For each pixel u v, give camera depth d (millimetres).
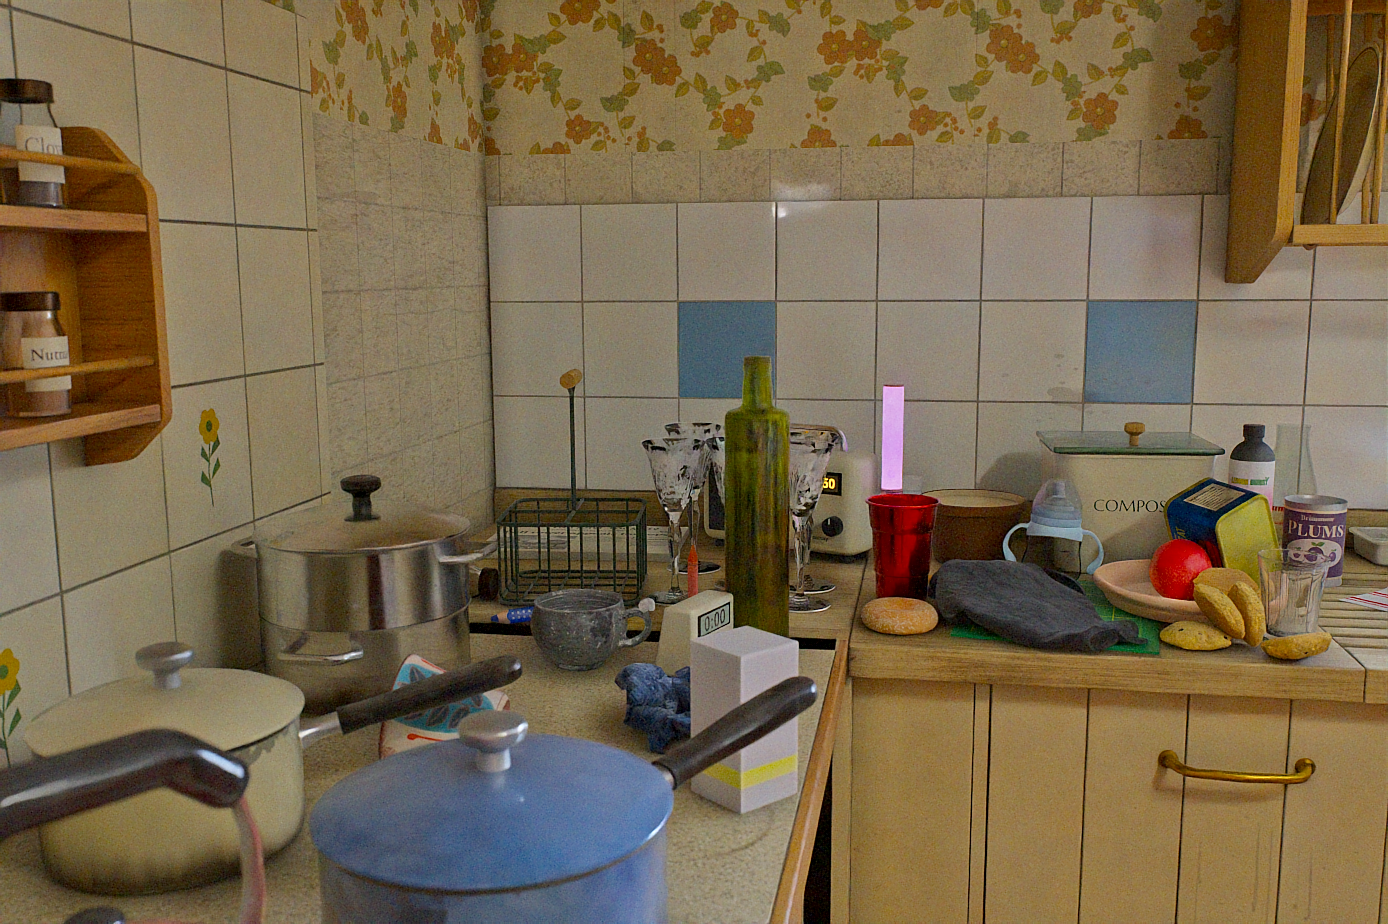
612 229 1994
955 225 1900
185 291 1197
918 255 1916
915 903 1472
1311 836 1376
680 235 1976
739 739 842
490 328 2062
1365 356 1826
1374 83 1549
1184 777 1393
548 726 1155
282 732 895
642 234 1987
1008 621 1397
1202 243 1841
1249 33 1728
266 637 1203
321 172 1479
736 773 964
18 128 909
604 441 2050
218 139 1247
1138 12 1815
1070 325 1893
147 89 1133
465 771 722
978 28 1857
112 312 1032
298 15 1398
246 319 1305
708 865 883
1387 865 1367
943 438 1952
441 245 1847
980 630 1440
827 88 1908
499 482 2094
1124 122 1841
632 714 1120
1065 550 1619
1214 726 1377
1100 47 1831
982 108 1873
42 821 442
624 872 674
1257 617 1351
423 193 1778
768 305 1969
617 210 1988
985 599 1446
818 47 1901
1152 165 1843
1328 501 1675
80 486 1055
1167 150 1836
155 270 1023
